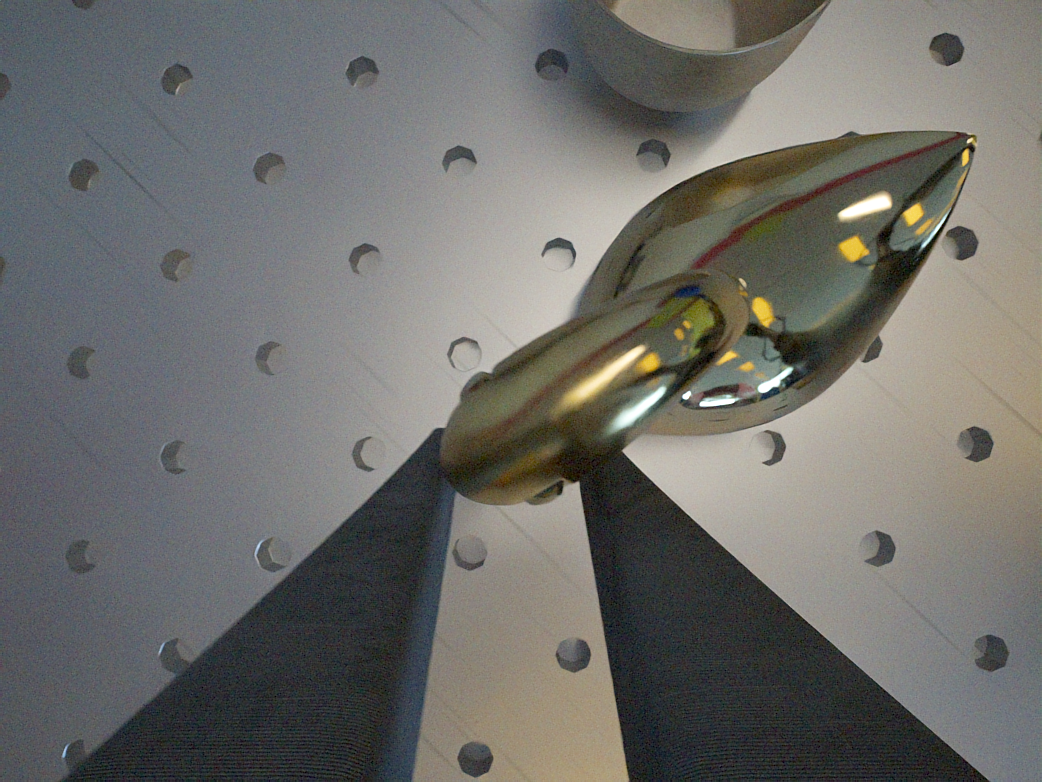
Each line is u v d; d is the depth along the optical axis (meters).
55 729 0.261
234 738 0.060
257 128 0.272
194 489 0.264
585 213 0.264
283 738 0.060
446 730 0.254
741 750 0.058
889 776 0.056
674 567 0.084
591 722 0.252
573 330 0.094
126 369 0.268
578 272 0.263
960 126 0.260
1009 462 0.251
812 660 0.069
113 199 0.273
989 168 0.258
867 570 0.251
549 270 0.263
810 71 0.263
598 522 0.101
